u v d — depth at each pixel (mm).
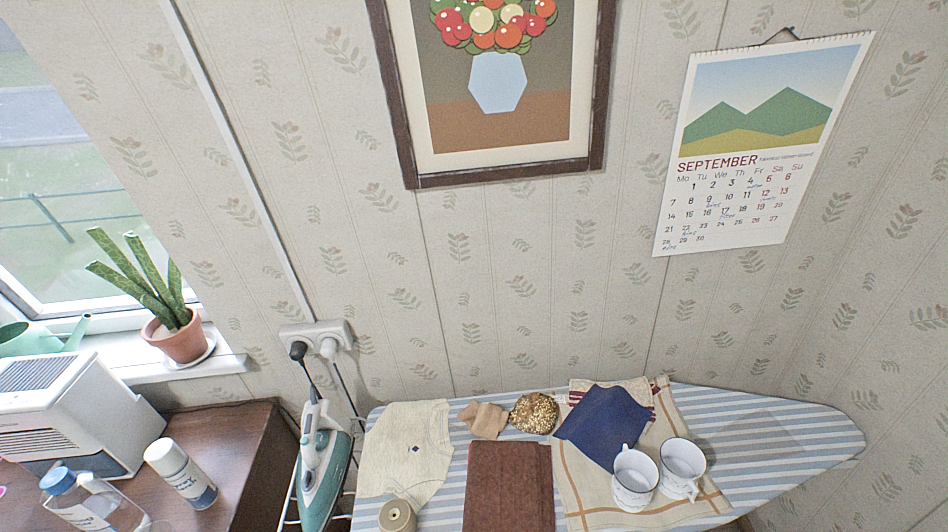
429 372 1190
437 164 817
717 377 1298
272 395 1201
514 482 937
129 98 720
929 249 854
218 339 1136
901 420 954
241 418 1134
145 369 1077
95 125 742
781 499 1382
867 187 929
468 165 823
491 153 812
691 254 1006
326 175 825
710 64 743
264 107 742
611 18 681
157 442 871
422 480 968
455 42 693
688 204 910
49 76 695
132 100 722
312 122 763
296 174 819
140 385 1137
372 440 1032
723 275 1052
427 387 1229
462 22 677
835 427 997
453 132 782
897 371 946
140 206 836
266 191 835
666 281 1051
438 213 892
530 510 892
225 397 1192
